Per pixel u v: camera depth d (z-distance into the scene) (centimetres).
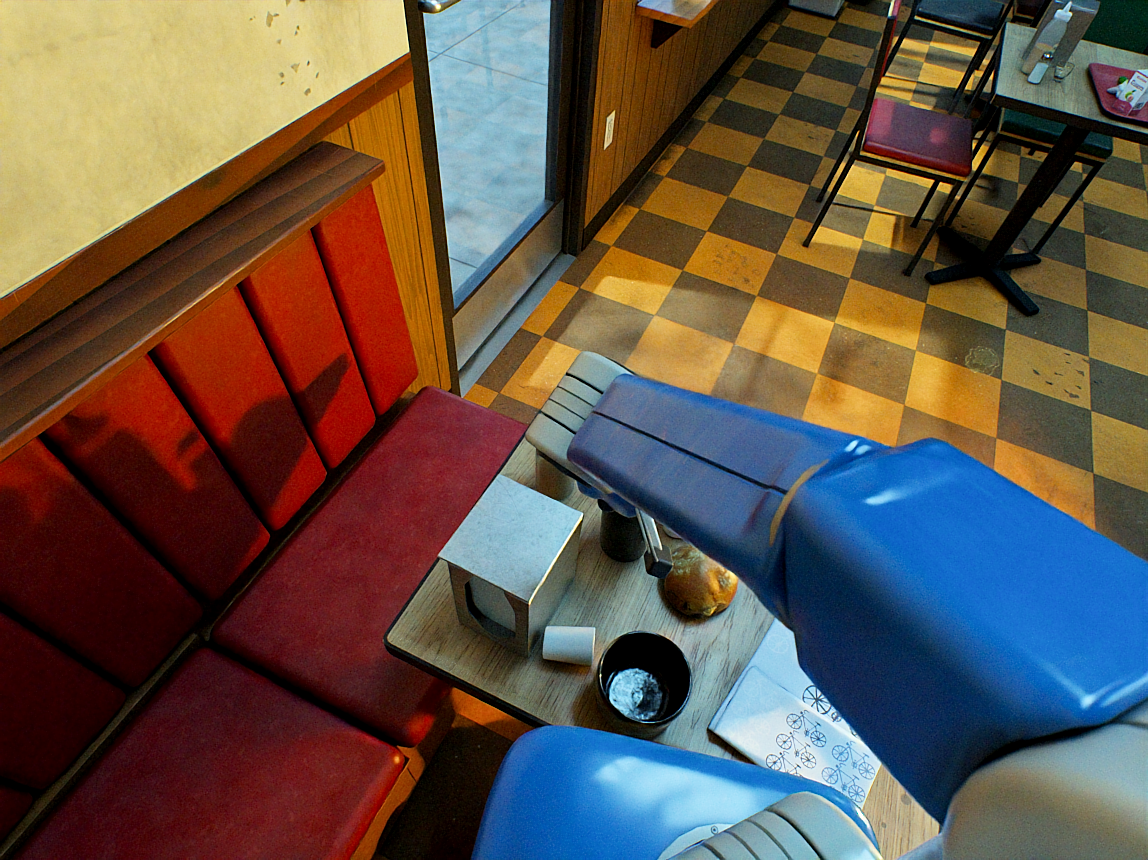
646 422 31.2
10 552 77.7
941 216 246.4
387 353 134.2
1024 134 257.0
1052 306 263.8
